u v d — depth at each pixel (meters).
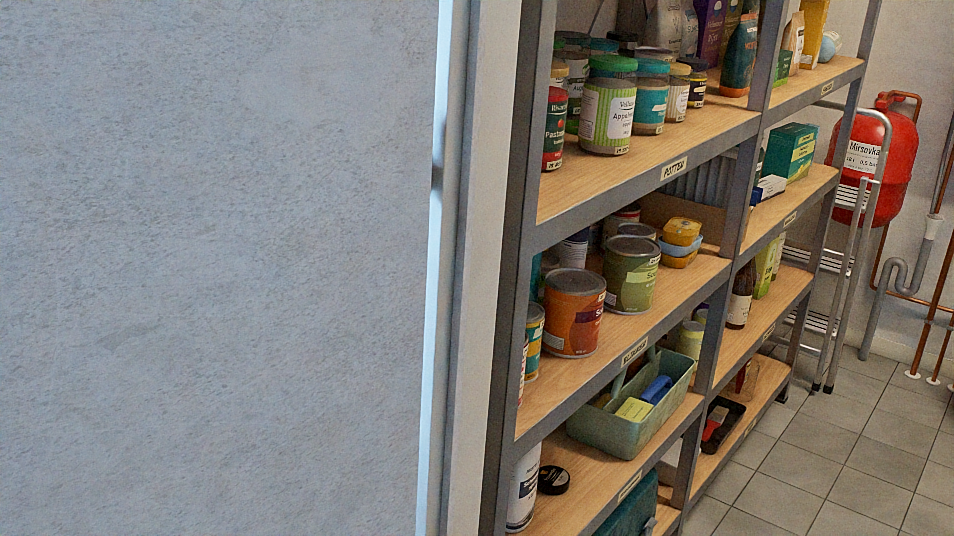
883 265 2.993
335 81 0.700
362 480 0.889
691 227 1.794
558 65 1.226
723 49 2.160
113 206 0.602
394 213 0.795
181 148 0.624
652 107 1.459
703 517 2.285
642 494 1.805
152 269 0.640
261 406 0.759
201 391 0.708
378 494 0.915
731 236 1.822
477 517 1.160
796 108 1.912
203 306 0.682
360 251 0.781
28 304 0.581
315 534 0.865
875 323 3.062
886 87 2.900
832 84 2.129
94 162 0.582
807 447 2.608
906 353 3.113
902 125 2.709
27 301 0.580
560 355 1.413
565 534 1.522
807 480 2.458
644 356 1.990
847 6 2.896
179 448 0.711
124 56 0.572
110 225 0.605
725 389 2.638
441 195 0.878
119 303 0.630
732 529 2.248
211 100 0.628
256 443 0.769
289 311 0.746
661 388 1.860
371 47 0.714
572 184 1.217
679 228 1.784
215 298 0.688
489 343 1.048
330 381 0.809
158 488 0.709
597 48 1.603
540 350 1.429
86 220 0.591
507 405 1.140
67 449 0.638
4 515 0.619
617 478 1.677
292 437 0.798
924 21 2.773
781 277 2.622
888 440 2.668
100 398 0.644
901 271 2.952
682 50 1.948
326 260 0.756
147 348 0.659
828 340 2.766
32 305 0.584
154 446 0.693
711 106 1.726
